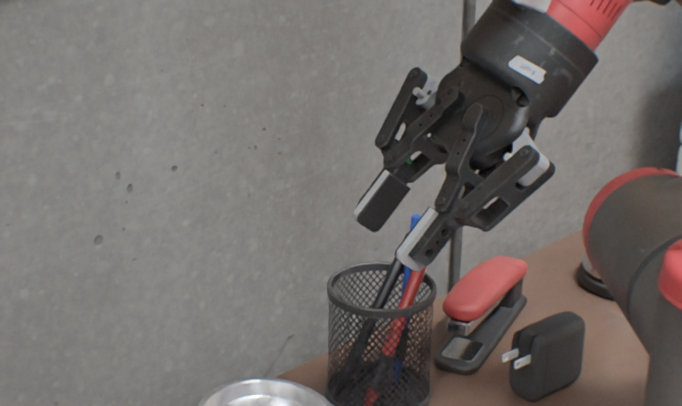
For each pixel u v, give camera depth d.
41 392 0.927
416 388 1.005
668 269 0.772
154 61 0.913
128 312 0.963
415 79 0.871
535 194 1.303
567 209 1.354
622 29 1.329
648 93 1.403
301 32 1.006
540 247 1.338
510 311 1.159
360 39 1.056
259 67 0.986
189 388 1.032
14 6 0.821
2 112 0.837
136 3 0.887
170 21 0.913
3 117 0.839
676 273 0.764
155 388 1.006
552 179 1.318
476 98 0.828
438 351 1.094
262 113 1.002
